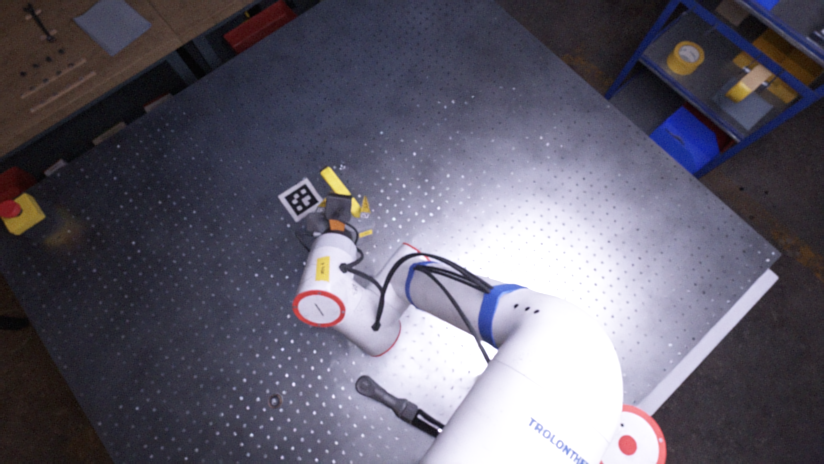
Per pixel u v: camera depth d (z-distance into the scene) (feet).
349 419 2.873
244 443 2.824
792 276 6.177
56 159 5.819
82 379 2.931
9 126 3.818
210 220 3.275
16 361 5.736
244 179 3.378
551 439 1.009
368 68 3.706
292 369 2.963
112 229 3.247
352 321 2.148
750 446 5.514
